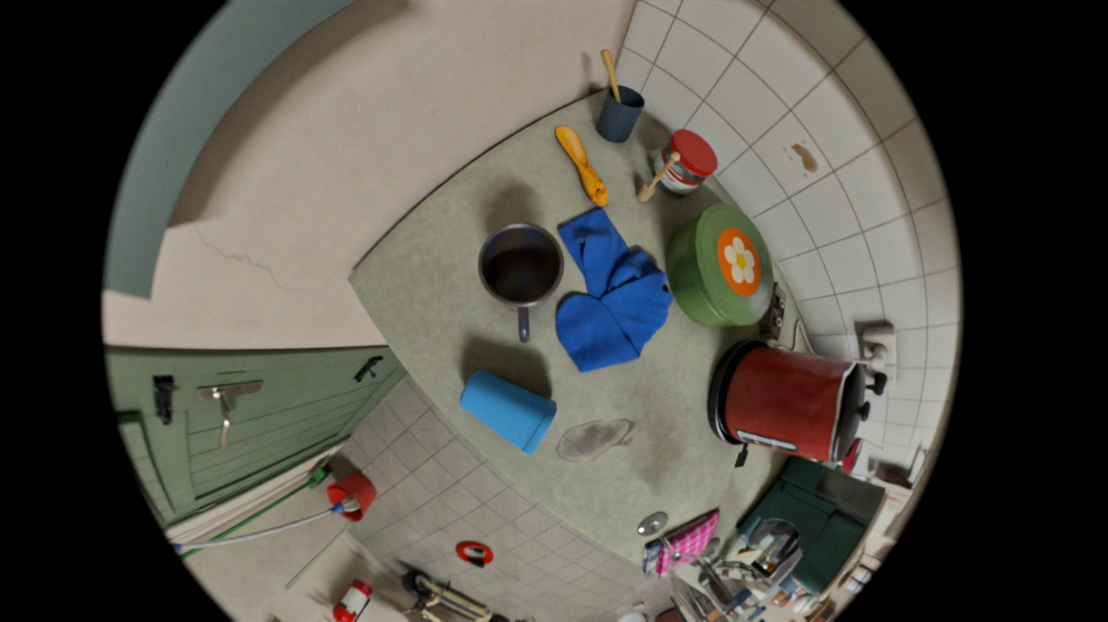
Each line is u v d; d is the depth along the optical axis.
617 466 0.288
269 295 0.200
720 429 0.276
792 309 0.321
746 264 0.246
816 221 0.198
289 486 0.709
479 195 0.324
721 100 0.215
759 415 0.203
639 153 0.340
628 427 0.295
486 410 0.243
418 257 0.313
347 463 1.082
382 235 0.331
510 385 0.266
